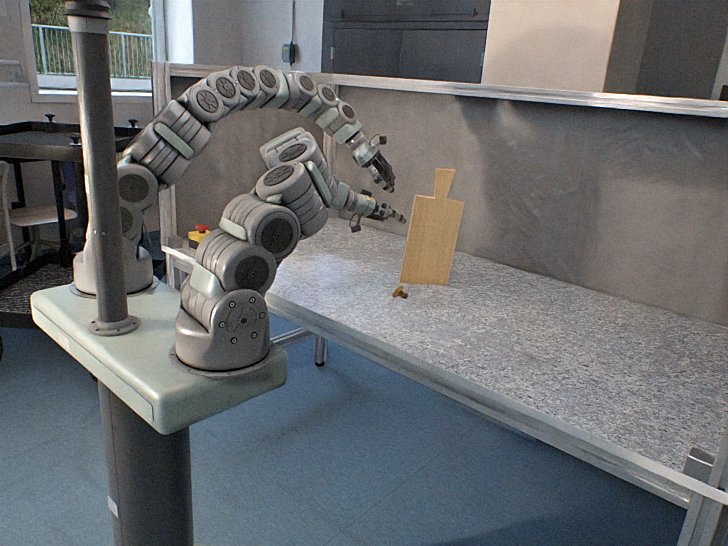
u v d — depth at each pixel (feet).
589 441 3.556
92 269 3.930
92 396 7.905
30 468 6.455
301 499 6.274
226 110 4.323
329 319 4.942
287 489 6.409
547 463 7.164
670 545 5.991
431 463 7.012
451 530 5.987
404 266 5.839
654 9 9.087
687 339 5.015
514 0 6.517
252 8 14.991
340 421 7.731
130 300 3.982
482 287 5.943
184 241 6.780
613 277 5.936
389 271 6.233
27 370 8.438
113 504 3.914
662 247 5.553
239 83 4.464
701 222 5.284
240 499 6.212
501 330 4.933
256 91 4.573
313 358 9.157
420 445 7.342
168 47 15.160
